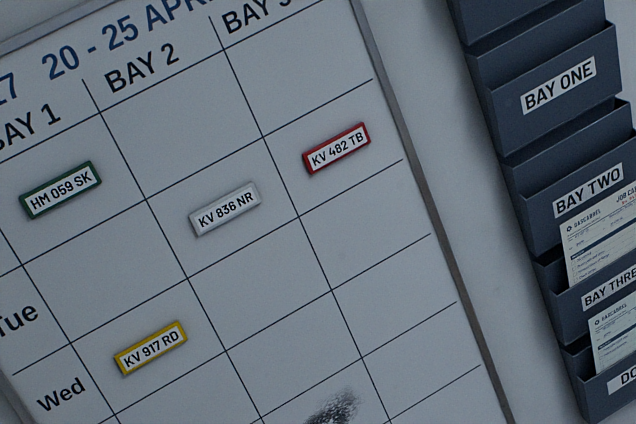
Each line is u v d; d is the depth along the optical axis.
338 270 1.431
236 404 1.439
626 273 1.603
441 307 1.522
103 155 1.246
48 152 1.219
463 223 1.503
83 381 1.336
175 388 1.393
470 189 1.488
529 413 1.681
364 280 1.453
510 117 1.426
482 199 1.502
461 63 1.412
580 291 1.573
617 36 1.499
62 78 1.196
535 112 1.443
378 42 1.353
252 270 1.378
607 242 1.548
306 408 1.488
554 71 1.421
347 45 1.323
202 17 1.237
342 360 1.485
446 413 1.594
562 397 1.698
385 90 1.362
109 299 1.312
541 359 1.652
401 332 1.509
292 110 1.323
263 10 1.263
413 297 1.496
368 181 1.402
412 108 1.406
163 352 1.361
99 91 1.218
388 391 1.536
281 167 1.344
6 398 1.316
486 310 1.574
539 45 1.411
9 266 1.247
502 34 1.416
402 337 1.513
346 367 1.491
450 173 1.465
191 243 1.330
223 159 1.309
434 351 1.545
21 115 1.192
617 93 1.499
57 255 1.266
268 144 1.326
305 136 1.343
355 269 1.441
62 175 1.229
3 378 1.288
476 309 1.566
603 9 1.432
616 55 1.460
